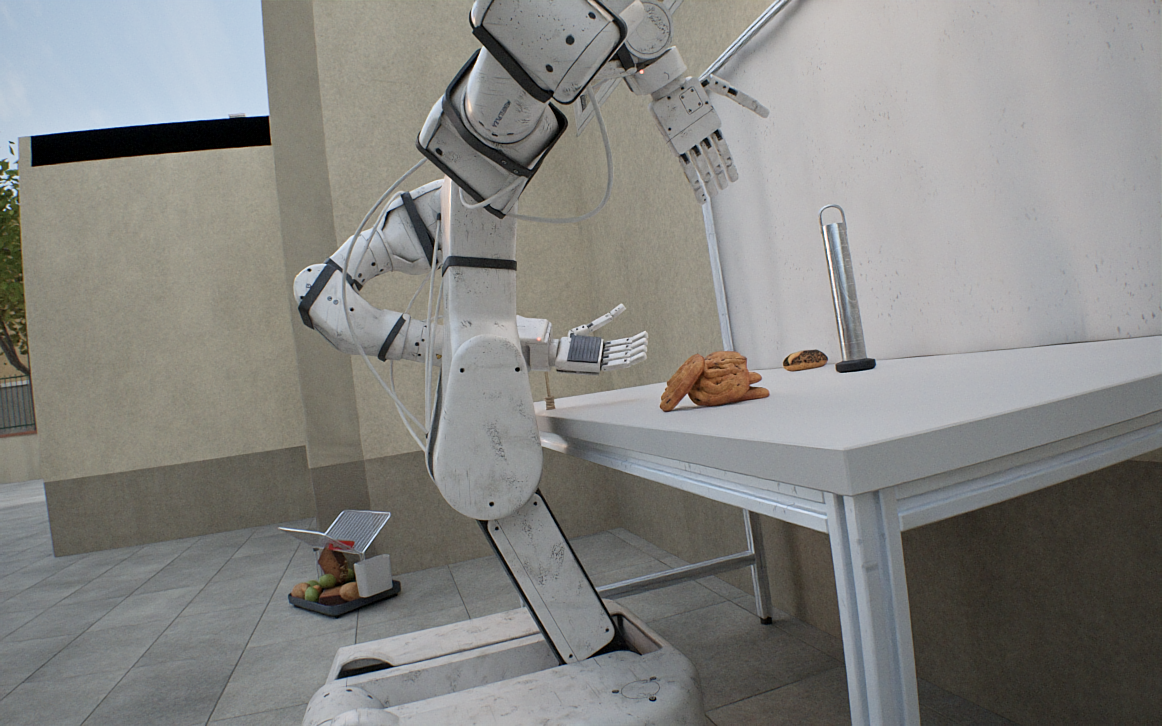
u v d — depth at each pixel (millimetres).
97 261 4782
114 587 3445
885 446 418
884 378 907
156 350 4856
